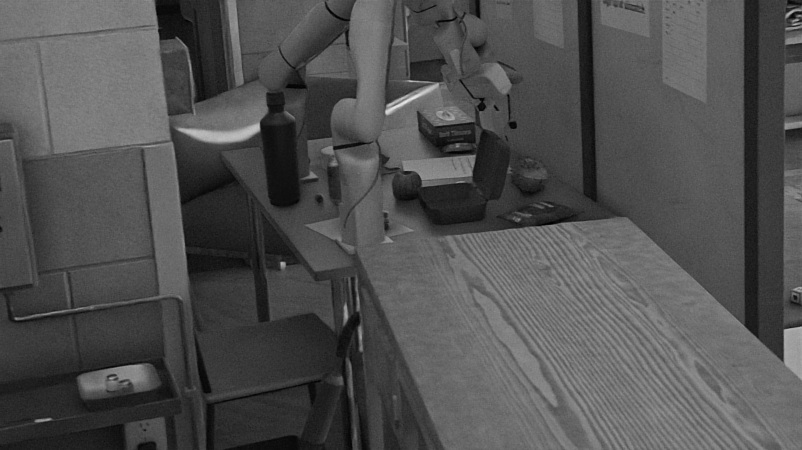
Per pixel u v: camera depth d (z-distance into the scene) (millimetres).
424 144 4562
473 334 2388
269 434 4485
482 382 2209
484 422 2081
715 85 3352
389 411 2542
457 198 3990
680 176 3580
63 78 2677
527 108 4496
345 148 3613
